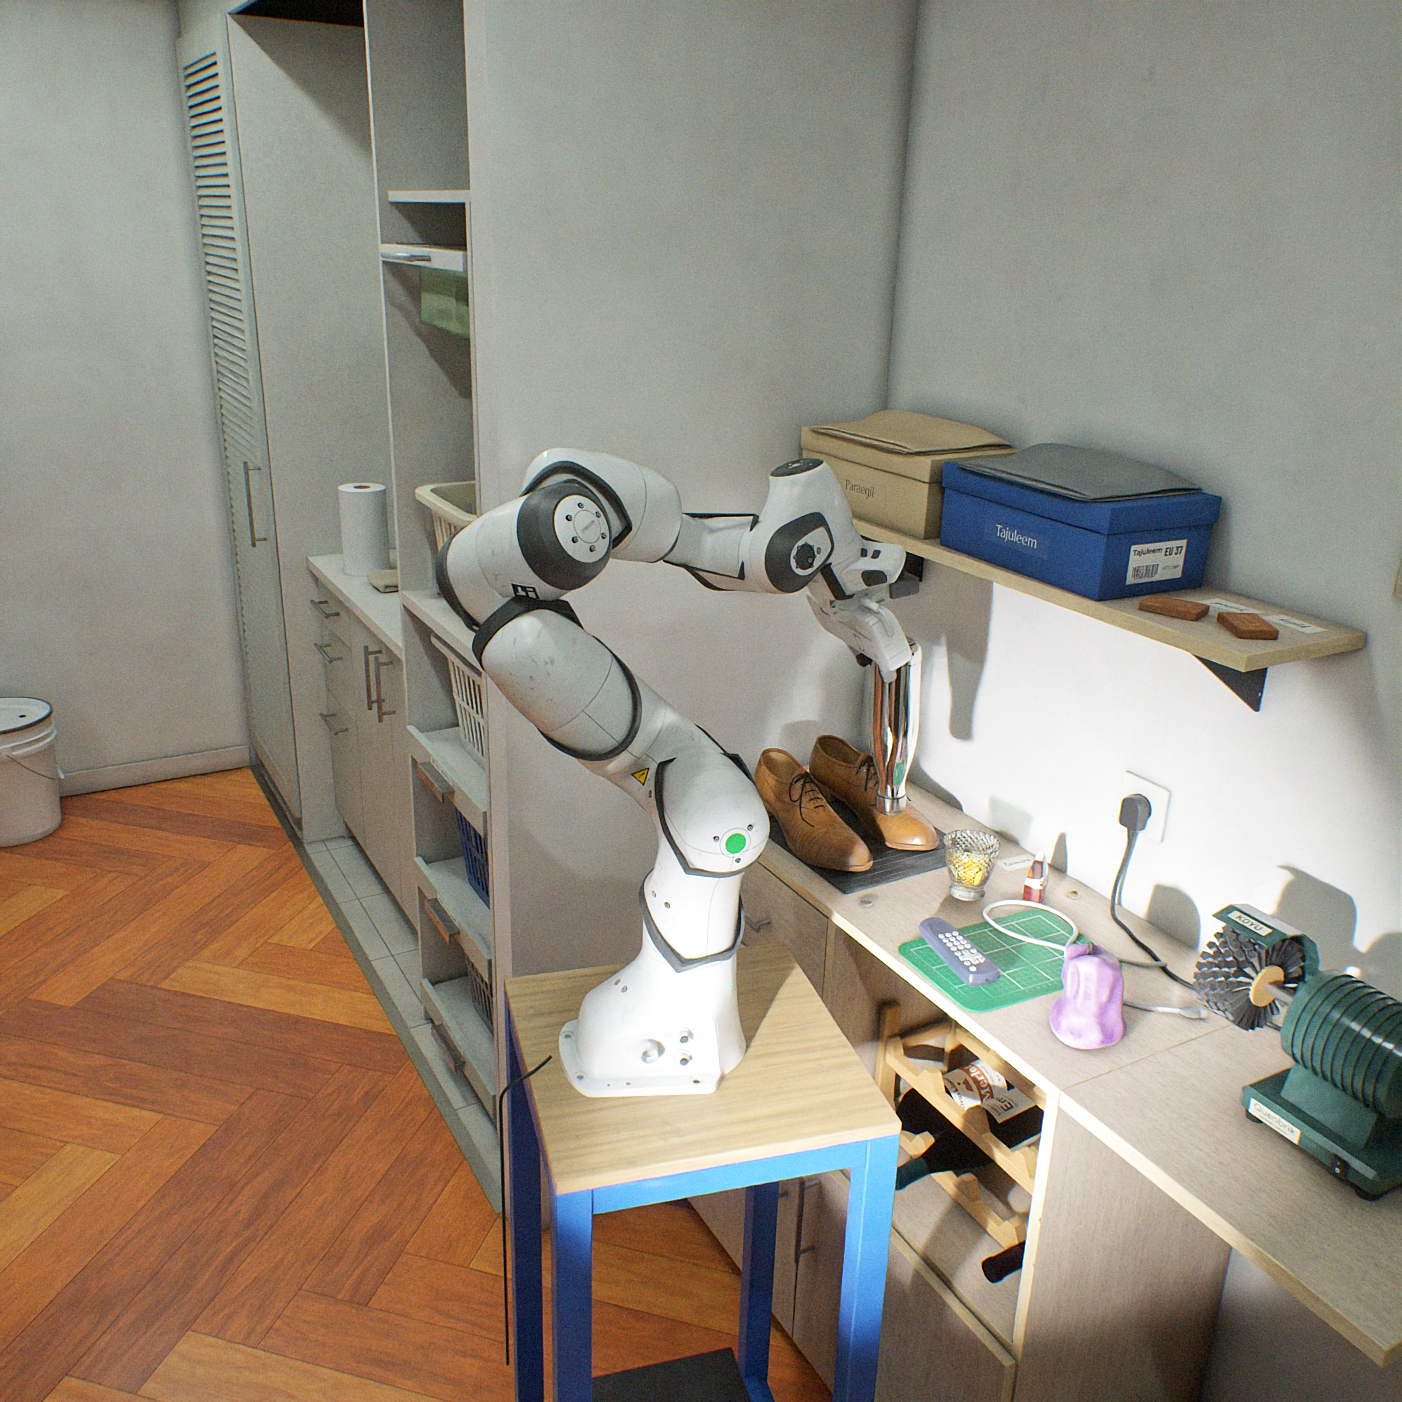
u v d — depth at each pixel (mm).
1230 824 1716
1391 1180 1333
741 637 2233
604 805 2205
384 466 3664
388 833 3378
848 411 2191
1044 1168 1542
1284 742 1624
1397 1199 1346
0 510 3831
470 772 2619
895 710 1736
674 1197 1360
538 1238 1770
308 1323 2234
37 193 3625
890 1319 1866
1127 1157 1416
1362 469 1480
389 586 3311
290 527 3589
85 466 3904
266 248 3332
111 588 4051
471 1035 2857
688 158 1904
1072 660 1925
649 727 1316
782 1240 2128
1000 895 1930
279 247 3346
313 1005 3121
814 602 1733
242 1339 2200
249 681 4280
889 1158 1424
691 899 1391
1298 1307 1742
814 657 2328
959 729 2181
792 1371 2167
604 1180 1324
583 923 2265
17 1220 2445
